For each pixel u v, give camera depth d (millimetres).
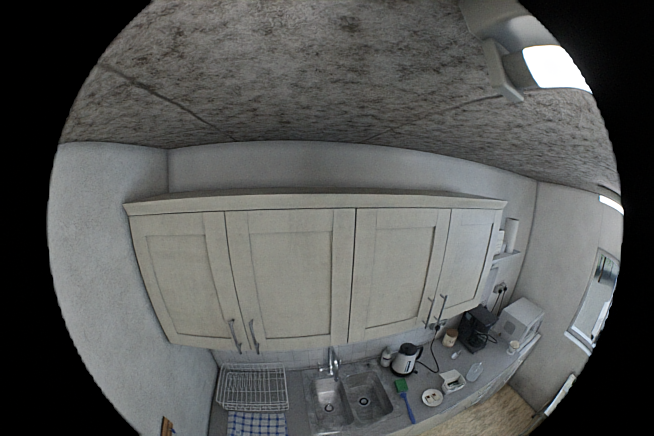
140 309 465
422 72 213
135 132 339
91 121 135
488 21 52
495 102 237
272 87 286
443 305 777
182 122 389
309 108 413
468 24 69
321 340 725
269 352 1071
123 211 433
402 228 687
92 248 267
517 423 572
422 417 728
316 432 685
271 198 542
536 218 1369
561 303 941
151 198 533
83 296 185
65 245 137
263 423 696
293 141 839
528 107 198
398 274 732
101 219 317
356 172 934
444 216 709
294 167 868
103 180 315
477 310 1264
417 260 737
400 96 315
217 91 265
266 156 830
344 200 596
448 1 69
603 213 491
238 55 172
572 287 843
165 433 208
